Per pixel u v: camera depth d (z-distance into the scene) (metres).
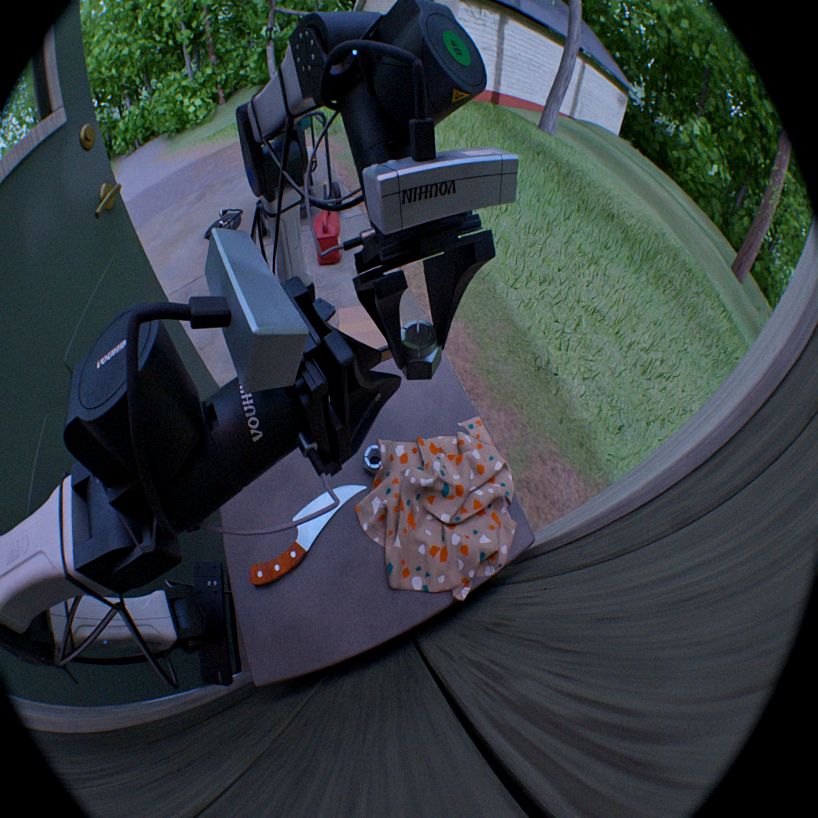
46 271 0.191
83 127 0.183
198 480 0.133
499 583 0.503
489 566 0.438
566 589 0.231
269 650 0.367
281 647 0.372
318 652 0.375
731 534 0.057
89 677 0.147
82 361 0.074
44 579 0.055
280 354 0.100
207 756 0.132
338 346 0.147
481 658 0.217
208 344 1.375
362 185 0.186
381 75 0.123
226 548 0.442
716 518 0.080
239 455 0.146
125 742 0.094
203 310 0.090
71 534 0.080
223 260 0.106
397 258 0.223
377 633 0.395
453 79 0.103
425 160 0.117
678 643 0.051
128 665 0.263
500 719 0.110
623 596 0.130
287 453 0.174
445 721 0.140
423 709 0.174
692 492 0.136
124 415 0.074
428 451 0.541
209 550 0.751
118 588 0.109
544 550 0.462
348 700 0.265
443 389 0.613
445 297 0.238
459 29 0.100
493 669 0.180
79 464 0.104
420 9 0.085
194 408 0.118
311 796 0.088
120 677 0.225
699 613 0.050
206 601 0.382
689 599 0.064
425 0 0.085
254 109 0.246
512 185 0.130
